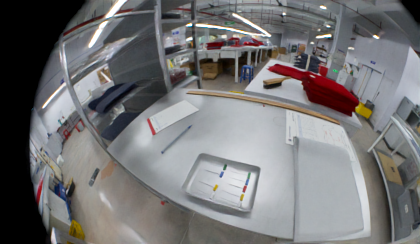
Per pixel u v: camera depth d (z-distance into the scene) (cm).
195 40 77.5
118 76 75.0
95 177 90.8
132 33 39.7
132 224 72.0
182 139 35.9
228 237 81.6
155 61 59.6
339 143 37.8
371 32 186.7
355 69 272.0
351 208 21.0
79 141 134.1
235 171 29.0
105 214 65.9
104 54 23.1
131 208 82.8
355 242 63.8
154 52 54.2
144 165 28.4
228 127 40.3
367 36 262.7
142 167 27.8
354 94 291.1
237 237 82.0
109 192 85.8
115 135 64.9
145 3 22.1
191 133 37.8
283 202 24.4
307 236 18.5
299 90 69.3
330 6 211.5
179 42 546.6
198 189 25.2
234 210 23.1
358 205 21.3
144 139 35.3
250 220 21.8
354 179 27.1
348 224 18.3
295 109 50.1
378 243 49.9
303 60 121.1
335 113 53.9
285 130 40.7
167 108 48.3
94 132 26.0
